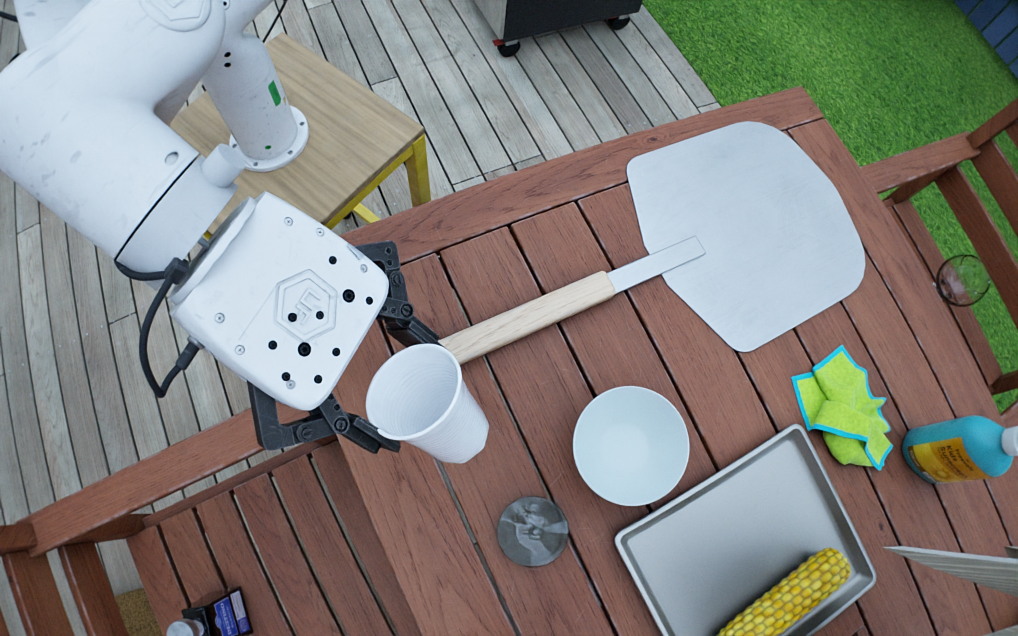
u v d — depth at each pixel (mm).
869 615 561
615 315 655
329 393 314
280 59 843
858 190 751
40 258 1371
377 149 798
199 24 255
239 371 287
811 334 669
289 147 778
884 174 868
